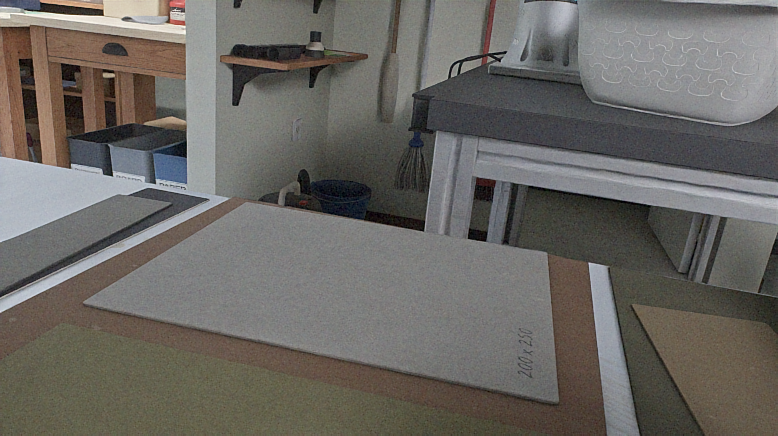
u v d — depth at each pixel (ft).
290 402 0.844
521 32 3.508
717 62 2.101
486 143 2.140
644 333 1.166
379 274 1.284
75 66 10.272
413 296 1.199
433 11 8.232
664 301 1.320
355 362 0.962
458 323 1.110
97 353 0.910
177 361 0.911
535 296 1.256
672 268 9.166
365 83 9.004
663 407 0.935
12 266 1.161
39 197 1.575
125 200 1.585
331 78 9.114
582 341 1.105
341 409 0.840
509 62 3.540
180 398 0.828
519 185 8.839
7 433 0.733
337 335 1.026
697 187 2.030
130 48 6.797
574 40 3.433
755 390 1.000
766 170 1.899
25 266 1.167
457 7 8.357
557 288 1.322
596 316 1.232
